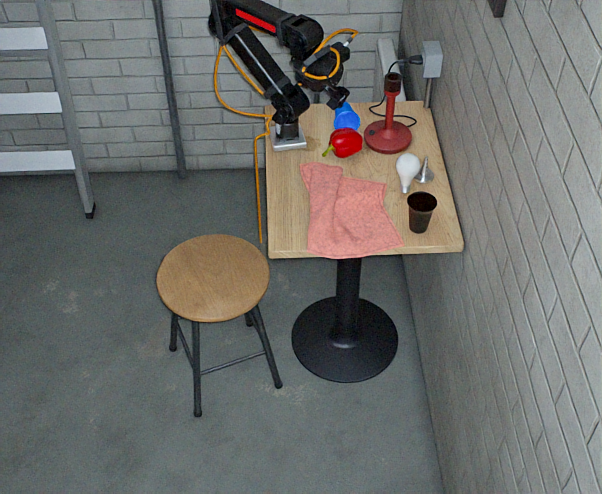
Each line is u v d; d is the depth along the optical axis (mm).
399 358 2538
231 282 2157
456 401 2030
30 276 2771
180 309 2097
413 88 2491
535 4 1326
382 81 2558
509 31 1474
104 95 2858
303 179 2011
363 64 2810
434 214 1932
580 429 1190
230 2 1898
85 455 2310
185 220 2955
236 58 2768
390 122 2068
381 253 1871
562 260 1241
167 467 2284
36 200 3027
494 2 1503
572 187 1189
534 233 1371
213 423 2380
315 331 2589
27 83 2805
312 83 1926
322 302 2680
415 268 2567
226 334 2602
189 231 2917
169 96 2820
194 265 2198
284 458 2303
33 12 2601
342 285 2347
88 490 2237
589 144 1119
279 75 1992
